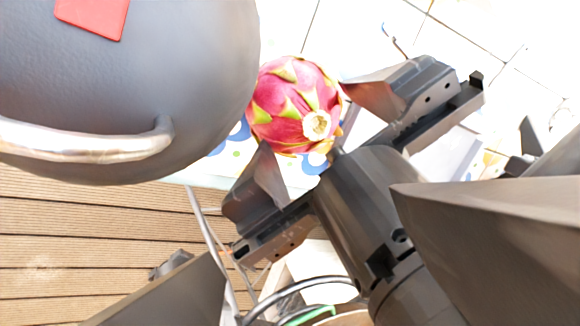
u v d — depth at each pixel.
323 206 0.143
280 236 0.170
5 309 1.163
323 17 0.306
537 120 0.520
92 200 1.103
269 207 0.175
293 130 0.228
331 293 1.263
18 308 1.181
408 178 0.125
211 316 0.065
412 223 0.055
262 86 0.234
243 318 0.609
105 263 1.234
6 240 1.055
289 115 0.221
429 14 0.352
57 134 0.054
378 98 0.185
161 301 0.054
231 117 0.113
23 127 0.051
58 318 1.265
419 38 0.358
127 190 1.137
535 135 0.486
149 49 0.082
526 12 0.309
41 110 0.079
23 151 0.052
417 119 0.159
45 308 1.225
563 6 0.423
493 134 0.492
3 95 0.075
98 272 1.241
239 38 0.096
